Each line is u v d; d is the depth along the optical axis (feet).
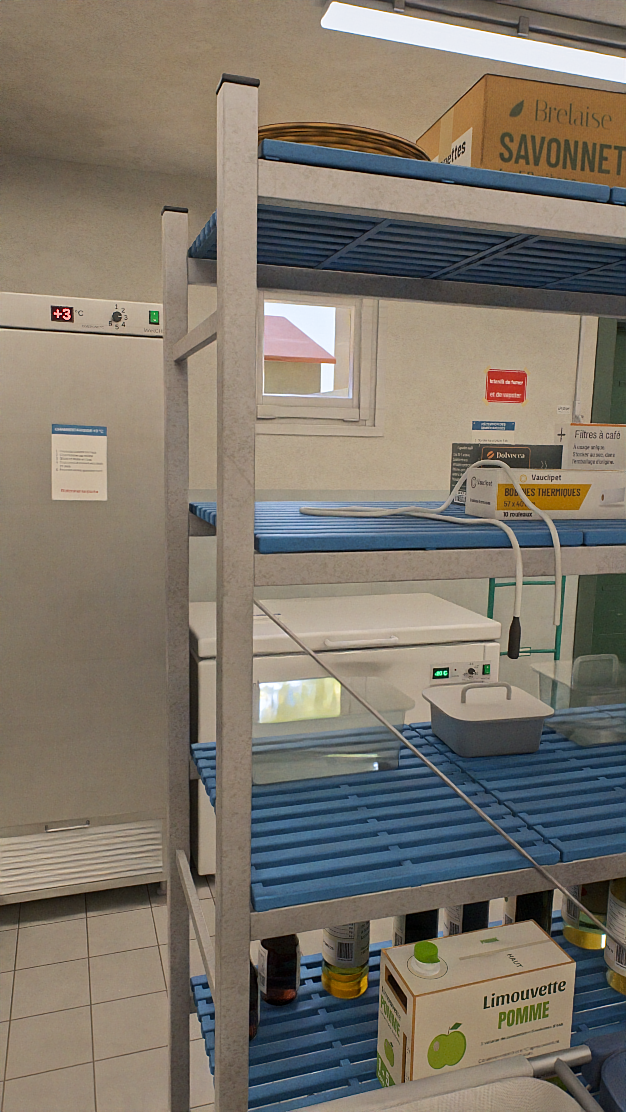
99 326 7.172
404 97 7.264
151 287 9.609
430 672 9.076
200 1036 6.554
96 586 7.527
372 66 6.686
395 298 3.933
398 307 10.589
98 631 7.598
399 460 10.934
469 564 2.751
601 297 4.278
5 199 8.996
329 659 8.681
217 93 2.340
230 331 2.366
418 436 10.964
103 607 7.577
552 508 3.288
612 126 3.176
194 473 10.111
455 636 9.099
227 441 2.414
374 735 4.215
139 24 6.101
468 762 3.884
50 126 8.129
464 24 5.655
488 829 3.221
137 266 9.524
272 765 3.797
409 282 3.940
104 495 7.418
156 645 7.789
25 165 9.004
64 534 7.365
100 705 7.714
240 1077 2.772
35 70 6.906
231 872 2.641
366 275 3.868
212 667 8.292
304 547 2.548
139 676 7.786
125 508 7.496
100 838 8.044
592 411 11.700
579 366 11.497
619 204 2.710
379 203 2.459
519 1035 3.422
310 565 2.574
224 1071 2.749
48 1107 5.847
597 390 11.665
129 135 8.312
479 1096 2.806
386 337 10.575
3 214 9.012
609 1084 2.945
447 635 9.065
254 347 2.395
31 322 6.999
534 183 2.593
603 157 3.188
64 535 7.367
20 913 8.184
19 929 7.920
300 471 10.530
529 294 4.147
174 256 3.571
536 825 3.283
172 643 3.844
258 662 8.437
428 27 5.591
